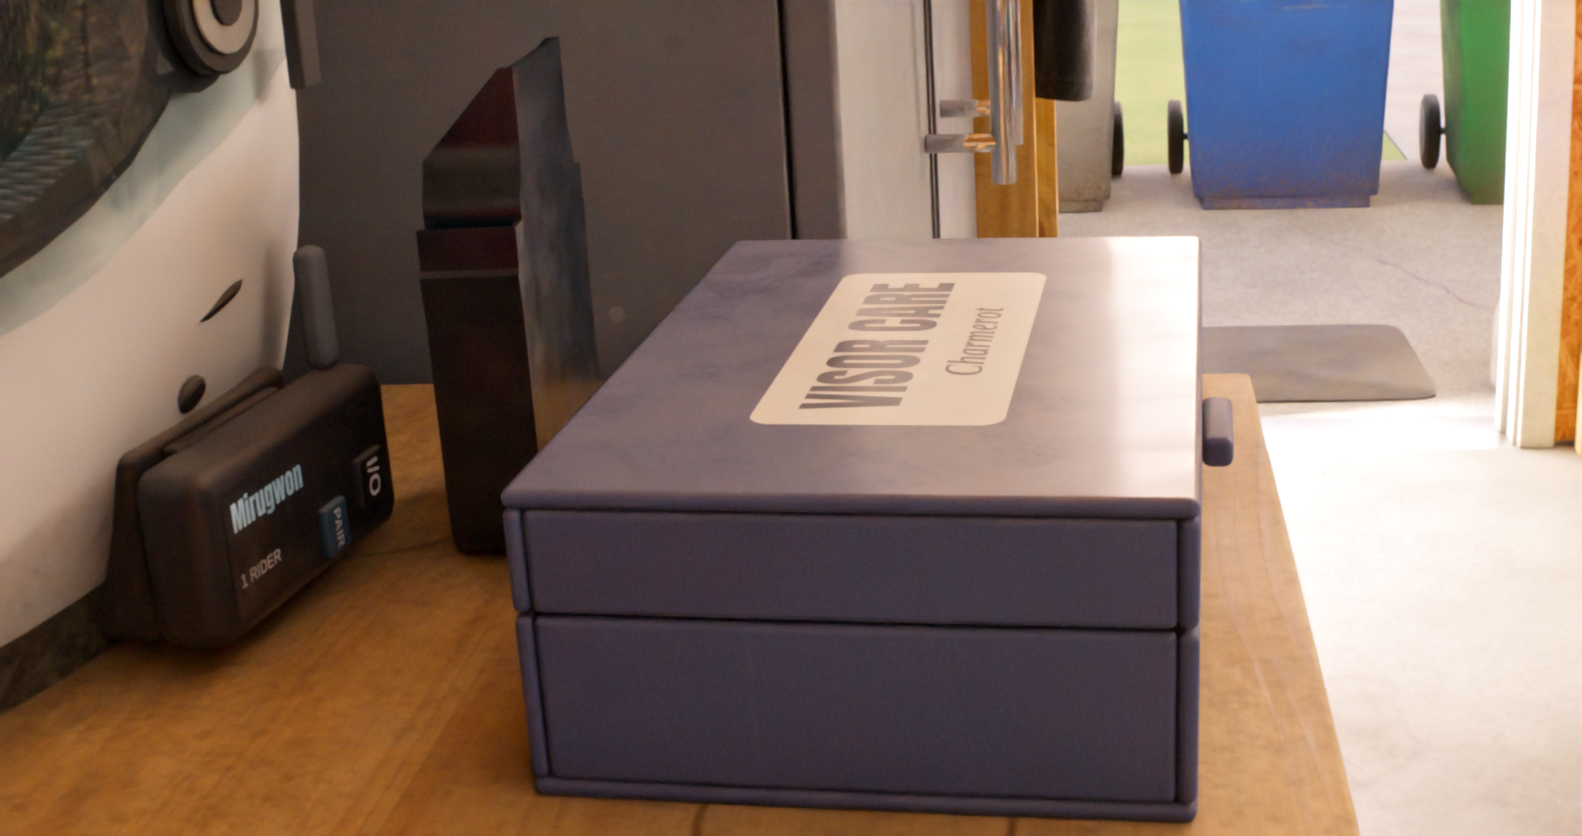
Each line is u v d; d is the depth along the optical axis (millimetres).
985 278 498
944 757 369
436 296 482
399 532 532
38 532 422
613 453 386
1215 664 428
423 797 391
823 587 362
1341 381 3461
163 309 448
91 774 406
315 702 434
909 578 359
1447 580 2643
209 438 451
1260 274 4227
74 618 447
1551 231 2998
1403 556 2730
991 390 410
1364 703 2319
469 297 481
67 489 427
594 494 366
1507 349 3127
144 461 447
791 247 542
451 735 416
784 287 501
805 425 396
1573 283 3034
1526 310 3043
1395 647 2458
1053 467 364
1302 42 4649
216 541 434
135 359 441
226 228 472
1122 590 352
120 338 434
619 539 367
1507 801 2079
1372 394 3383
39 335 409
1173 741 360
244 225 481
